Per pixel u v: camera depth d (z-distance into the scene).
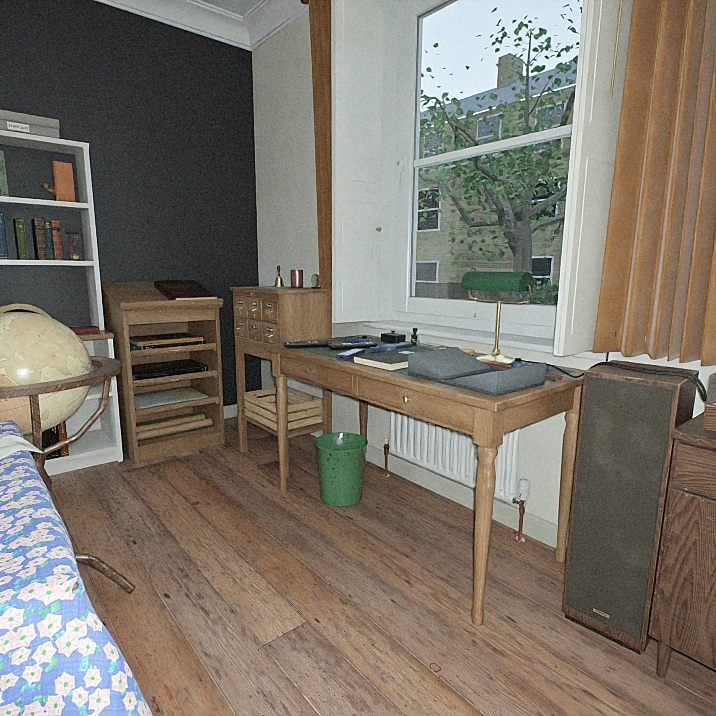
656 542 1.325
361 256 2.527
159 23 2.933
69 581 0.558
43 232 2.541
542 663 1.370
